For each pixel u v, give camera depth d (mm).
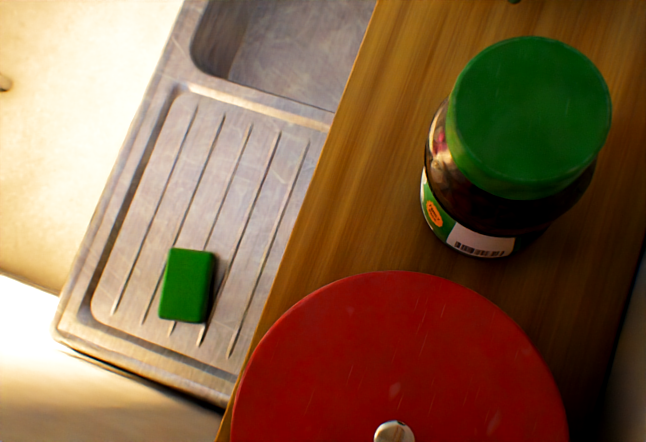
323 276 446
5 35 2156
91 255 1017
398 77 468
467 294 362
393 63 470
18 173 2053
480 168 283
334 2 1230
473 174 295
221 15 1136
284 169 1014
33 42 2139
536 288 428
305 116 1020
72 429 608
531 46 289
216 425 868
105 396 798
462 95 288
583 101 282
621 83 448
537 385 348
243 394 365
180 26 1075
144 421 743
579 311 422
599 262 427
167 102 1055
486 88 288
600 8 460
